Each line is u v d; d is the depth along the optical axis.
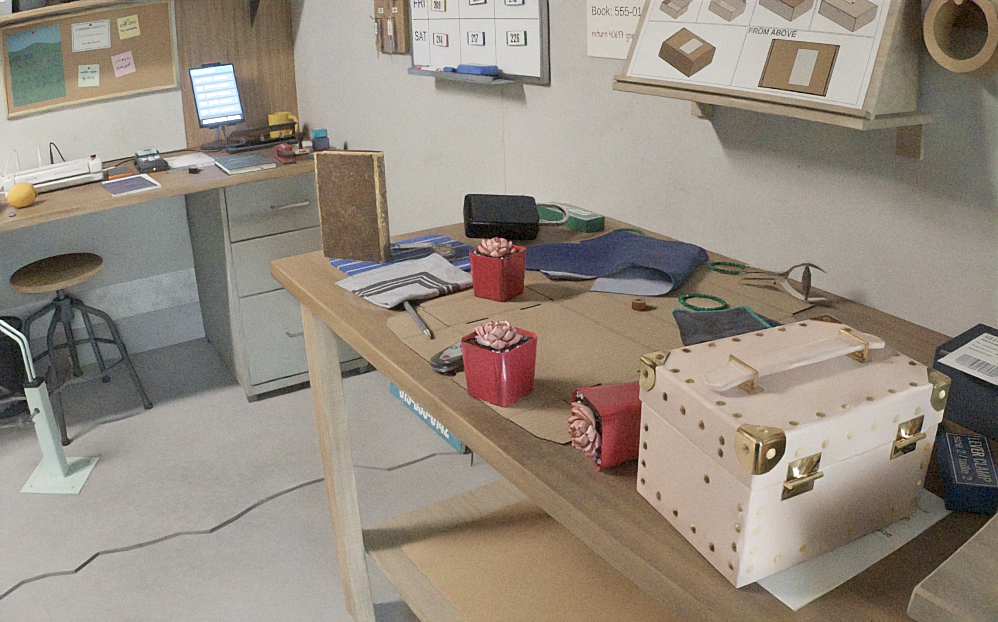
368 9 2.303
